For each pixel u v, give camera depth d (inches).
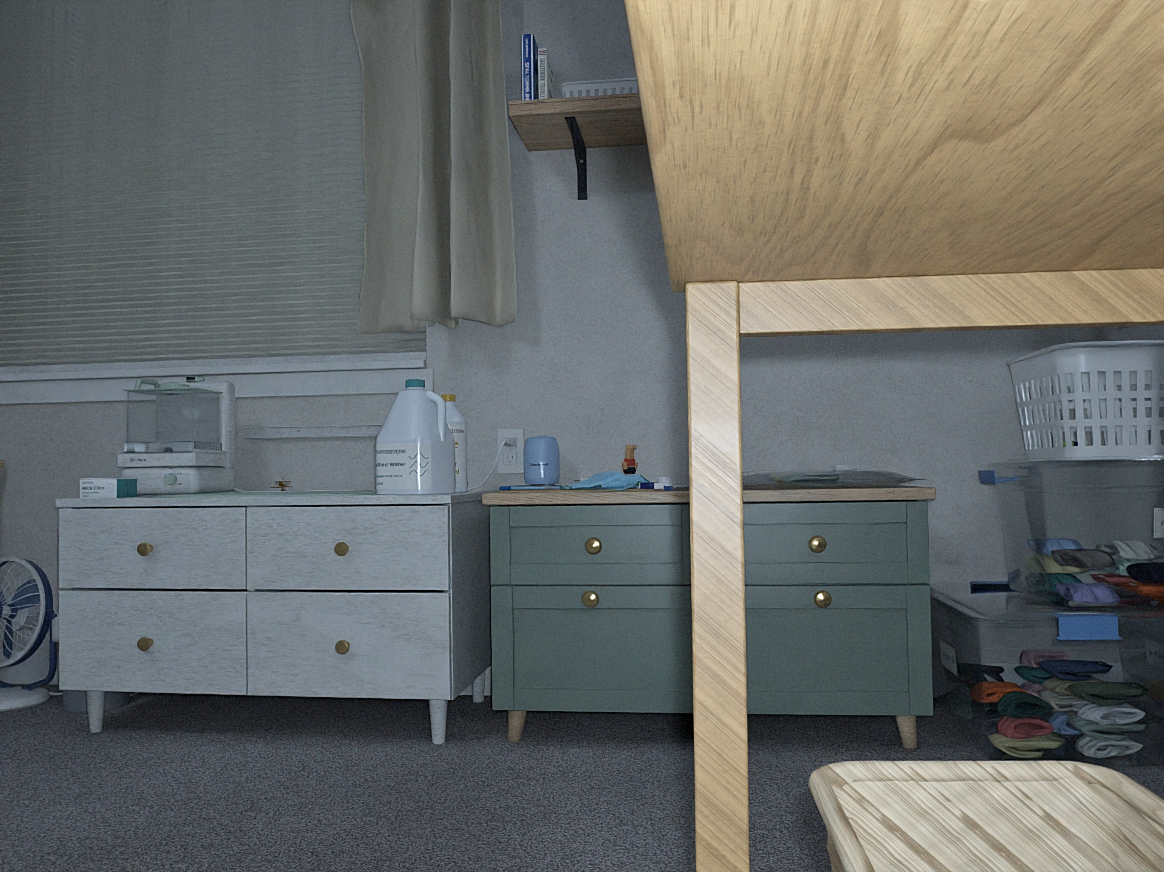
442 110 92.78
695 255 24.27
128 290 100.48
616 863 51.54
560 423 92.26
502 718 82.96
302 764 70.11
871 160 16.90
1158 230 22.07
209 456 86.02
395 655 73.89
